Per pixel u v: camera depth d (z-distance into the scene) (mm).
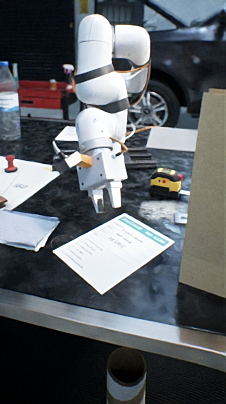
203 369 884
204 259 519
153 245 639
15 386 840
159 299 507
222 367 421
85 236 666
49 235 672
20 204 798
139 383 634
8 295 512
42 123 1572
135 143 1271
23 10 8500
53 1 8221
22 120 1629
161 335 442
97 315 476
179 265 584
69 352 929
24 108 5780
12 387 839
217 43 3311
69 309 487
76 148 1209
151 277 555
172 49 3446
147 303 499
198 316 473
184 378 859
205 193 496
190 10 7516
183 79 3490
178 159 1102
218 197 487
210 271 516
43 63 8805
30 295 513
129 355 708
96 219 731
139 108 3801
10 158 969
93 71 679
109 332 455
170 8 7616
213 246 507
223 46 3305
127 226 702
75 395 818
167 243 645
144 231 685
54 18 8353
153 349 444
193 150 1182
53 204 797
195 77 3469
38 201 812
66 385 840
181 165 1049
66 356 918
